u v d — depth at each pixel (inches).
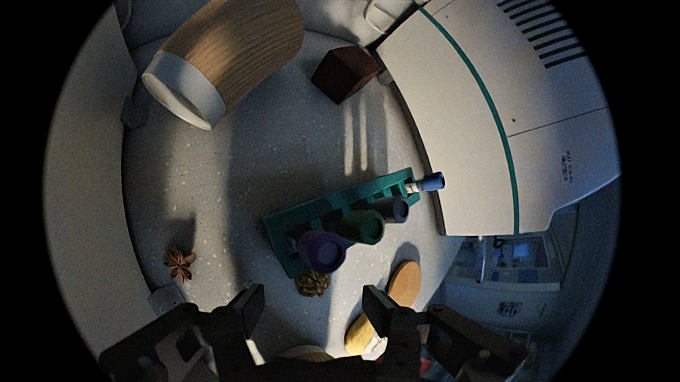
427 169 9.61
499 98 4.11
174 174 3.34
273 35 2.71
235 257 4.02
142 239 2.40
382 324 2.45
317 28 7.15
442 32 4.68
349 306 5.66
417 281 7.73
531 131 3.13
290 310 4.50
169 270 2.77
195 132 3.79
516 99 3.27
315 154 5.98
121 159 2.04
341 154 6.61
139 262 2.14
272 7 2.03
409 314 2.15
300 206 3.38
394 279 6.79
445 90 6.61
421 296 8.45
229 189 4.26
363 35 8.52
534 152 3.28
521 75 2.36
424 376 34.59
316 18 6.23
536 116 2.58
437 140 8.34
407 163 9.18
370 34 8.45
